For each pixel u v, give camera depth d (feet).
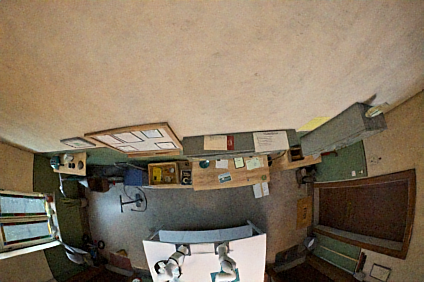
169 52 1.062
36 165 3.619
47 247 2.339
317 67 1.174
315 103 2.044
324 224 6.254
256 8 0.651
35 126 1.469
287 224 7.045
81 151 3.934
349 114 2.077
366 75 0.973
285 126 3.212
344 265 2.612
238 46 1.049
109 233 6.800
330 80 1.351
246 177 5.507
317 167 7.369
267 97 1.917
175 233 6.434
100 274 4.704
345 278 1.849
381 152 2.439
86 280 3.225
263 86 1.655
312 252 5.906
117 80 1.259
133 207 7.456
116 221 7.114
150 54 1.040
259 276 3.970
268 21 0.752
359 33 0.467
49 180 4.549
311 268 4.786
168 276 2.526
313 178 7.045
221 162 5.679
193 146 3.333
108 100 1.566
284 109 2.304
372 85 1.116
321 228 6.035
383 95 1.237
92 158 5.312
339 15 0.431
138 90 1.519
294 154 5.629
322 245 5.215
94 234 6.629
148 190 7.781
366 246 1.878
